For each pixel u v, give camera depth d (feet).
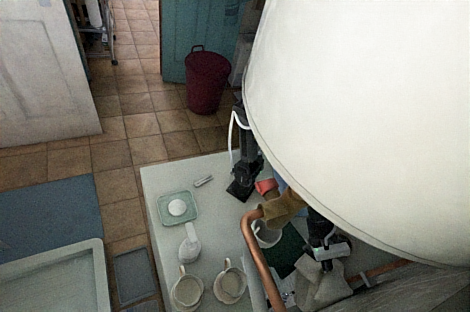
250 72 0.983
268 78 0.819
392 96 0.511
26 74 4.549
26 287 4.077
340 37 0.543
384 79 0.506
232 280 2.350
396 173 0.594
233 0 5.806
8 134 5.327
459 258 0.732
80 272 4.353
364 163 0.629
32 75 4.601
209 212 2.735
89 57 7.937
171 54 7.300
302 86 0.679
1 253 4.418
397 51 0.468
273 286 1.030
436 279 1.427
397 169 0.587
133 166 6.020
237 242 2.609
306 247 2.444
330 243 2.263
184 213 2.657
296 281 2.502
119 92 7.338
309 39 0.618
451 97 0.448
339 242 2.443
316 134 0.696
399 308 1.202
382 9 0.462
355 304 1.786
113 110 6.889
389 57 0.482
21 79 4.584
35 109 5.144
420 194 0.594
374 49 0.498
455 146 0.489
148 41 9.161
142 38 9.189
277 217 1.351
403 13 0.440
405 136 0.532
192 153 6.637
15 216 4.802
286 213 1.273
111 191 5.530
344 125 0.617
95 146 6.102
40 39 4.203
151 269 4.787
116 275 4.602
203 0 6.213
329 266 2.463
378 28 0.478
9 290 4.009
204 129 7.231
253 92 0.942
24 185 5.189
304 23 0.621
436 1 0.401
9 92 4.667
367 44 0.504
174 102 7.602
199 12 6.434
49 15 3.970
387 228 0.721
